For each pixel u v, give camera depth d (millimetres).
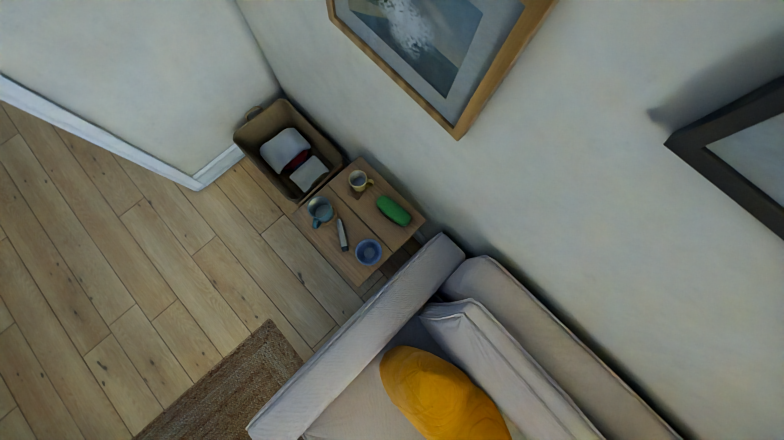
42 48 810
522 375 690
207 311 1534
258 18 1028
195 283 1570
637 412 725
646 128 300
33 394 1416
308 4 669
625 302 555
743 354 415
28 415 1391
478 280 816
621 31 257
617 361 783
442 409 772
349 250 1058
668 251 390
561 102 355
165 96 1173
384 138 929
